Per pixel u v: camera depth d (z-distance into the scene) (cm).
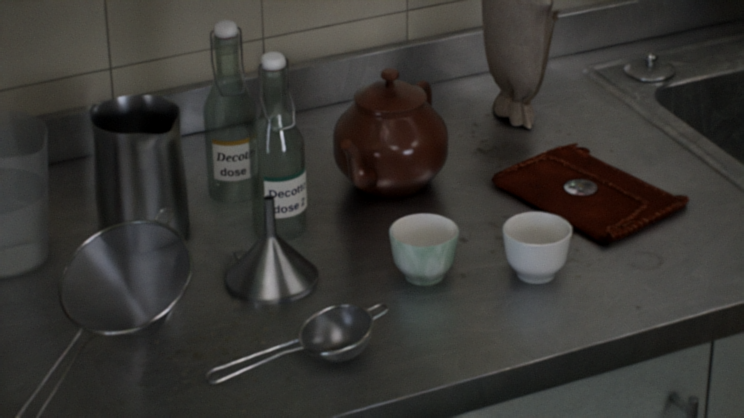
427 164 213.0
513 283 199.4
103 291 191.0
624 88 241.5
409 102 212.2
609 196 214.2
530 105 232.7
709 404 202.9
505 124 233.2
